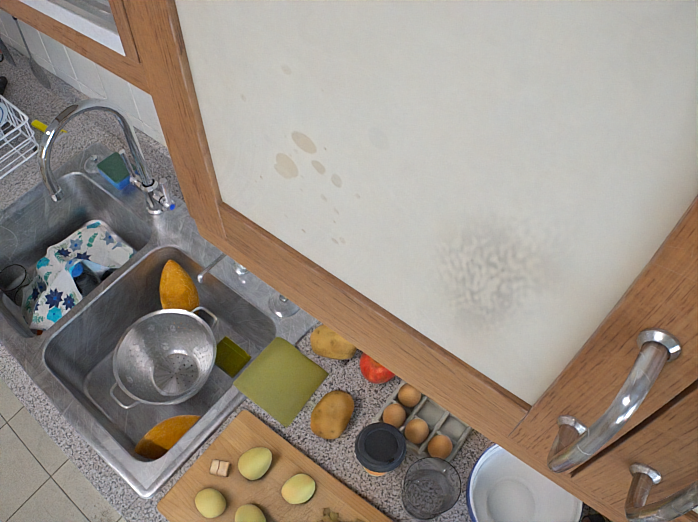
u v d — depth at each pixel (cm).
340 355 99.0
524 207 23.8
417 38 21.3
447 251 29.7
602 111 18.2
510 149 22.1
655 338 22.2
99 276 118.7
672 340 21.8
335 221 35.2
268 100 30.8
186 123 37.9
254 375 96.5
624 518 36.6
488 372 35.6
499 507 85.8
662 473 29.1
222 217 45.3
